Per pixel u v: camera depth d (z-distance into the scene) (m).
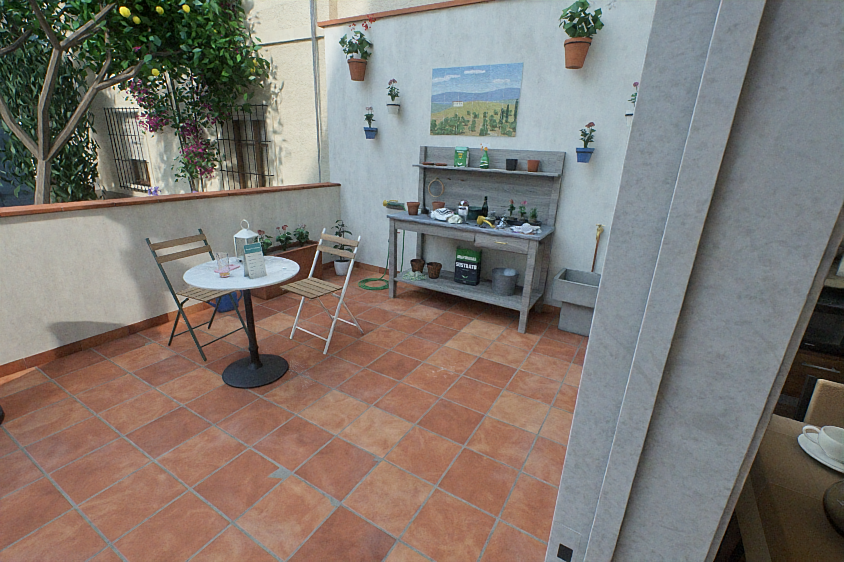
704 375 0.365
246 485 1.795
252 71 4.886
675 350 0.372
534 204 3.591
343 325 3.401
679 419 0.386
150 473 1.838
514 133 3.552
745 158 0.310
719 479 0.382
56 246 2.610
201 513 1.652
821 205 0.294
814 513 0.880
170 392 2.423
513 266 3.901
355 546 1.542
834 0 0.265
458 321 3.569
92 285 2.825
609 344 0.402
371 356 2.923
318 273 4.402
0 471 1.816
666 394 0.387
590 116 3.213
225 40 4.343
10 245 2.420
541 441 2.138
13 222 2.411
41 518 1.604
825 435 1.025
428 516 1.680
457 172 3.897
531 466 1.967
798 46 0.279
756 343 0.338
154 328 3.215
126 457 1.923
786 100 0.289
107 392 2.400
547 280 3.761
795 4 0.274
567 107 3.282
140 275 3.083
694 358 0.365
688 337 0.363
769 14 0.282
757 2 0.276
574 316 3.374
